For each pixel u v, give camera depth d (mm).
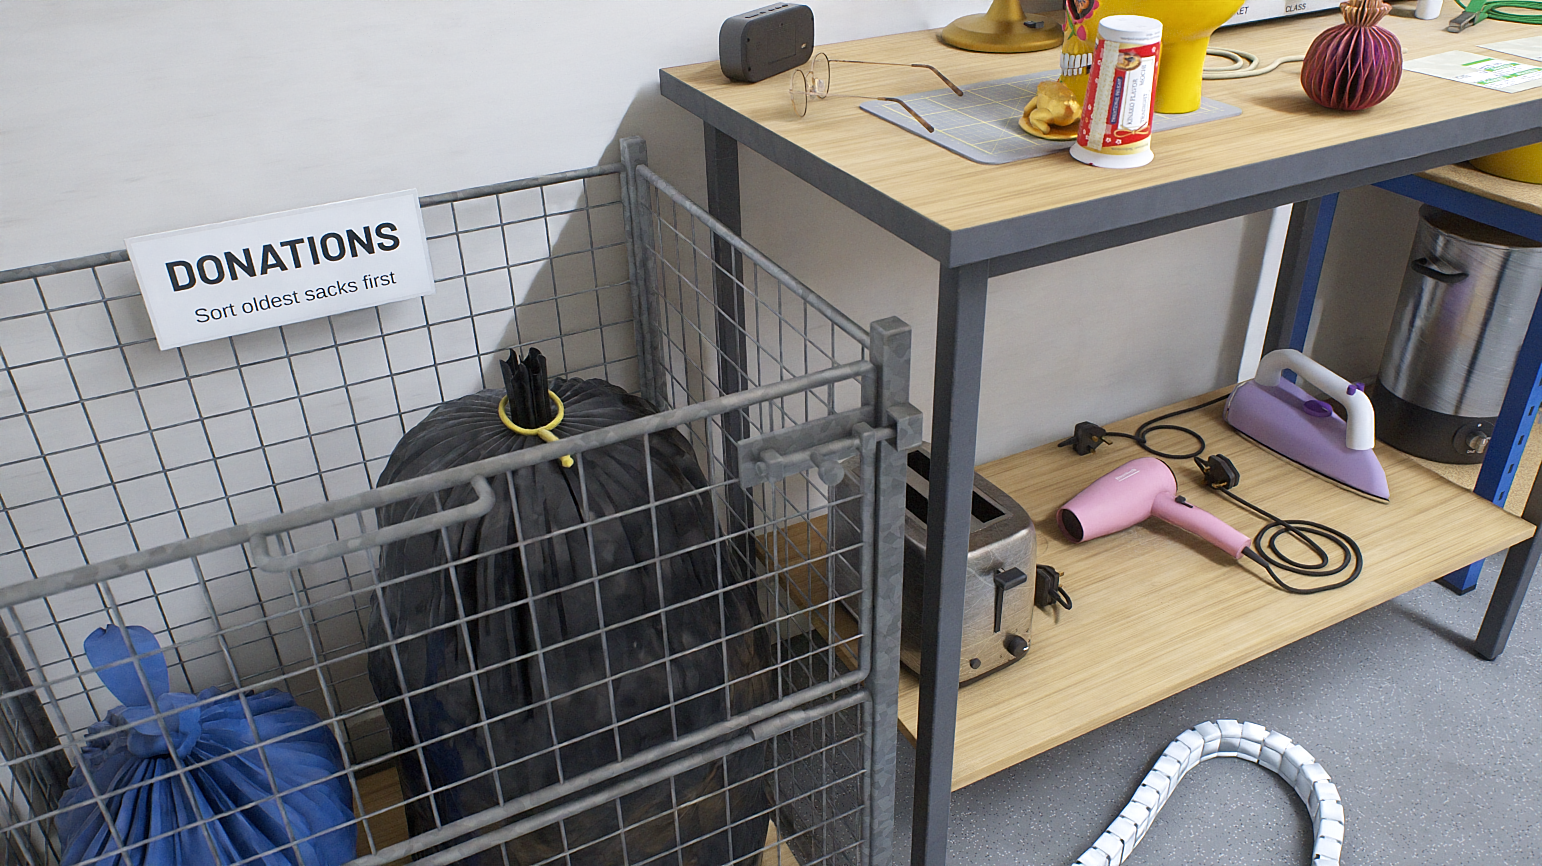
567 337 1437
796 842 1422
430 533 1018
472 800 1047
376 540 725
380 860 897
